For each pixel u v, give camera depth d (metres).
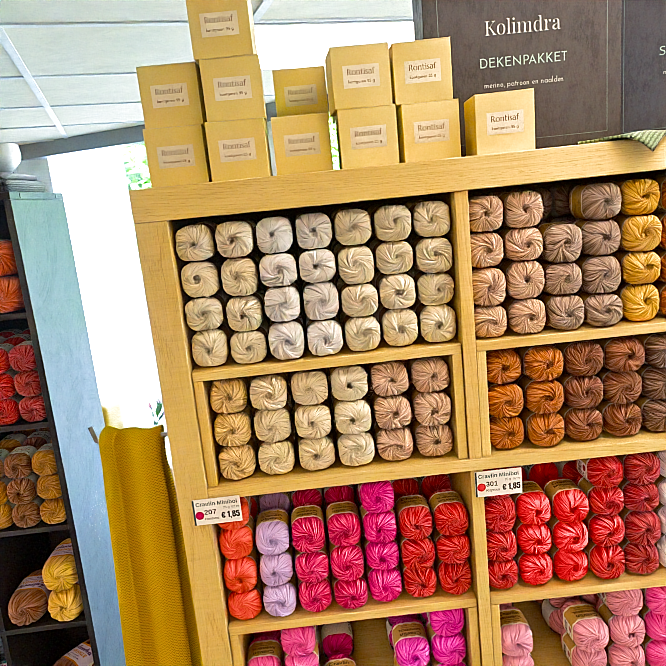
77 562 1.756
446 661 0.908
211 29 0.741
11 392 1.666
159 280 0.769
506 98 0.761
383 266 0.794
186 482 0.823
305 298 0.801
